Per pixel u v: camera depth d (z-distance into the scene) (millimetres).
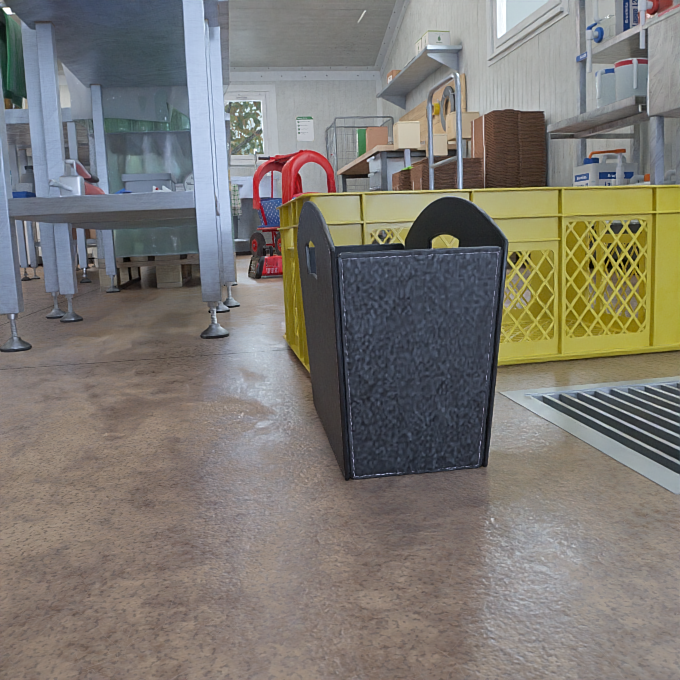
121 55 2329
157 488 552
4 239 1295
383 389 532
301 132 8332
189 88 1313
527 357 973
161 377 1009
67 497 539
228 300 2005
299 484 549
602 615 343
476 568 399
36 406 856
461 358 534
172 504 517
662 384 831
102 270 2942
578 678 295
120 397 888
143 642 337
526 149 4096
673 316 1023
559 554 411
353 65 8207
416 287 510
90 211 1315
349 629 342
